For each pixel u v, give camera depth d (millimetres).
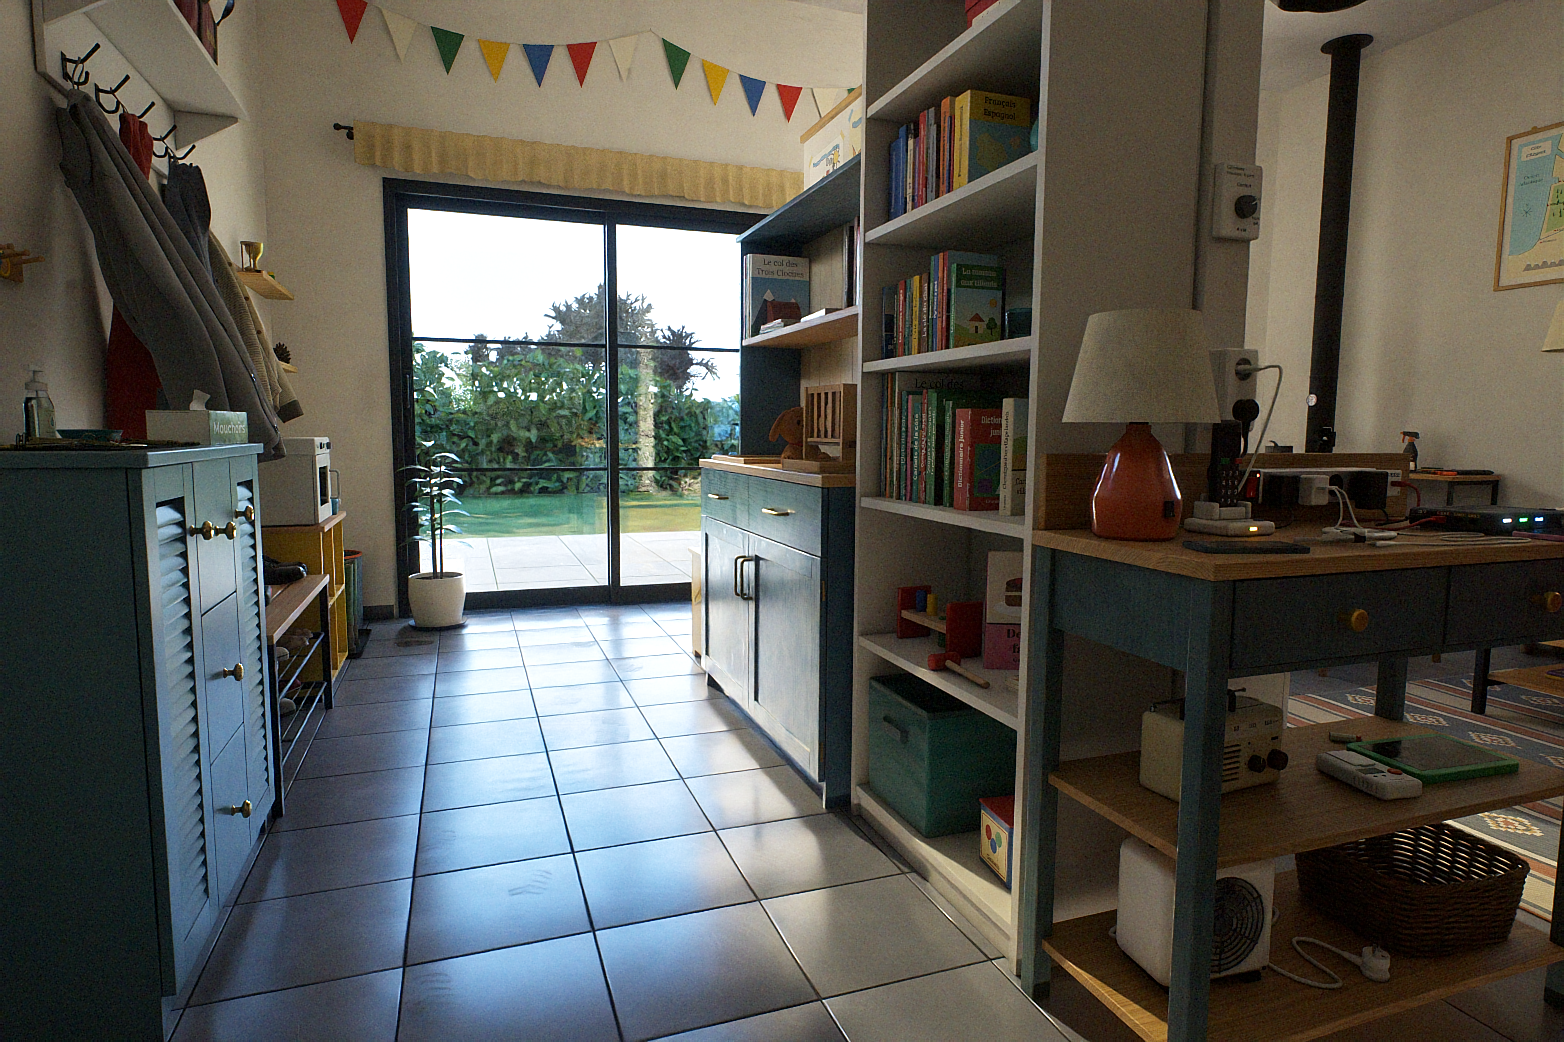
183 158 2652
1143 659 1587
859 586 2141
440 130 4284
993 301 1815
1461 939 1477
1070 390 1345
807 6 4854
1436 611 1256
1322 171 5795
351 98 4140
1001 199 1666
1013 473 1664
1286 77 5798
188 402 1980
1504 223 4788
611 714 2963
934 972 1567
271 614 2339
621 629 4217
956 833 1928
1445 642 1266
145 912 1347
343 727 2814
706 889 1841
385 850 2000
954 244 2071
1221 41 1494
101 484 1274
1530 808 2265
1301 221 5949
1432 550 1230
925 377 2052
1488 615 1291
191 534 1510
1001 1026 1425
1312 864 1564
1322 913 1565
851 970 1569
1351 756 1452
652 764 2525
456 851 1998
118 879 1330
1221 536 1369
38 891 1297
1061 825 1559
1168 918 1311
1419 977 1383
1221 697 1127
